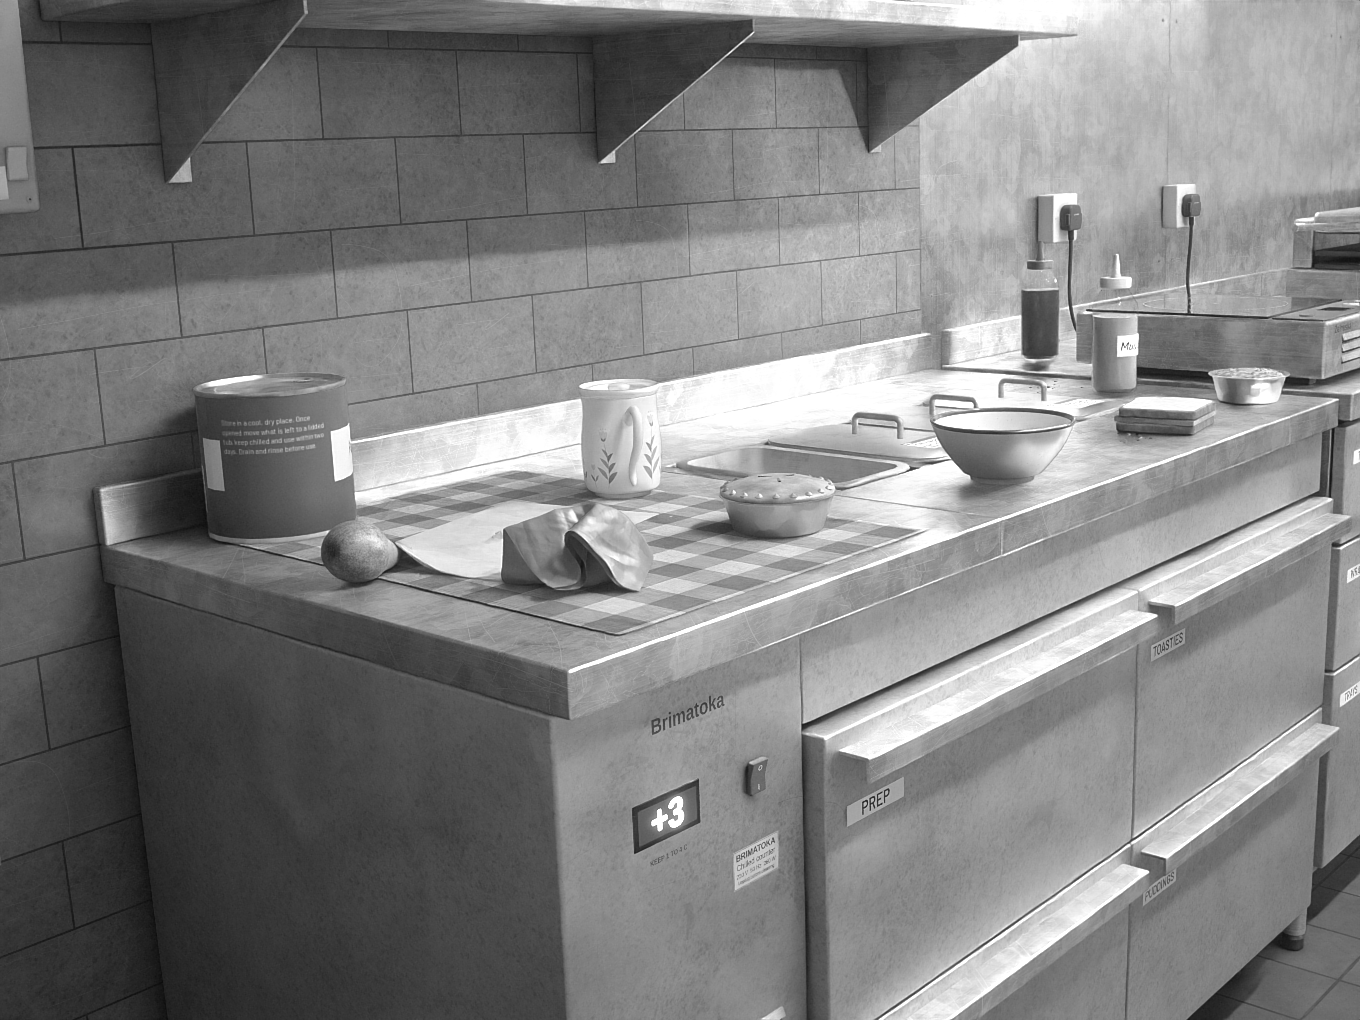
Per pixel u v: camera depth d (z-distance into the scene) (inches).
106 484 64.68
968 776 63.54
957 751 62.69
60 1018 65.88
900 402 92.81
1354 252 123.46
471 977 52.53
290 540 63.54
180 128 63.44
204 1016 66.23
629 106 80.39
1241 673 82.65
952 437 68.59
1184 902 80.85
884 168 100.87
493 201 77.84
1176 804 78.62
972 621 64.00
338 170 71.07
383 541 56.61
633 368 86.39
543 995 50.05
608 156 82.92
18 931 64.07
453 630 50.79
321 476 63.86
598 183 82.85
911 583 58.87
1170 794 77.95
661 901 51.94
